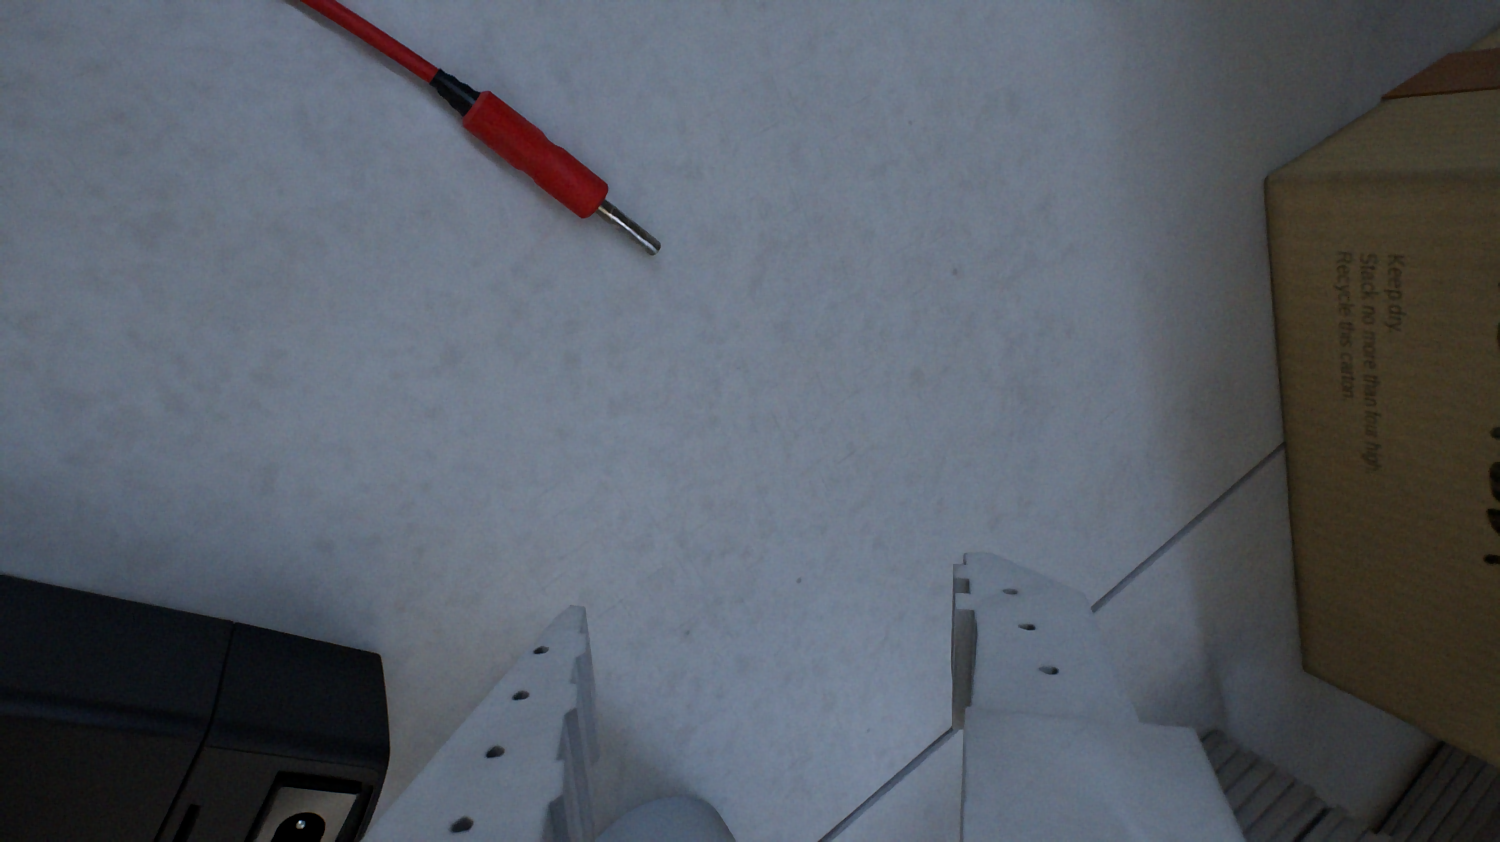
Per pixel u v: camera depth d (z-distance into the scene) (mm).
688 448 212
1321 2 283
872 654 263
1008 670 86
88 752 128
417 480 182
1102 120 250
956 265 238
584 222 184
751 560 231
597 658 215
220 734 137
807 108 203
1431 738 513
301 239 160
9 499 149
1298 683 408
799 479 231
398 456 179
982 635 94
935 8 212
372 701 165
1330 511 341
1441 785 505
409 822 70
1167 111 262
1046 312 260
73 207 143
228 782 139
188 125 147
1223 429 321
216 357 158
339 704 159
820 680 255
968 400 254
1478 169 239
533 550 199
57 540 154
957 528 266
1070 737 60
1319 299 297
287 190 157
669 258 196
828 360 225
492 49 167
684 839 222
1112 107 250
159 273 151
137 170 145
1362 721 456
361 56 157
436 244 171
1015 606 101
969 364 250
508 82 170
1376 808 500
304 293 162
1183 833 51
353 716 157
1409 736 495
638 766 231
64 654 136
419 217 168
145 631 152
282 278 160
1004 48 226
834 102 206
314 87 154
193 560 166
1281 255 300
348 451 174
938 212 230
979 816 54
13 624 138
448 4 161
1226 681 374
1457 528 297
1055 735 61
